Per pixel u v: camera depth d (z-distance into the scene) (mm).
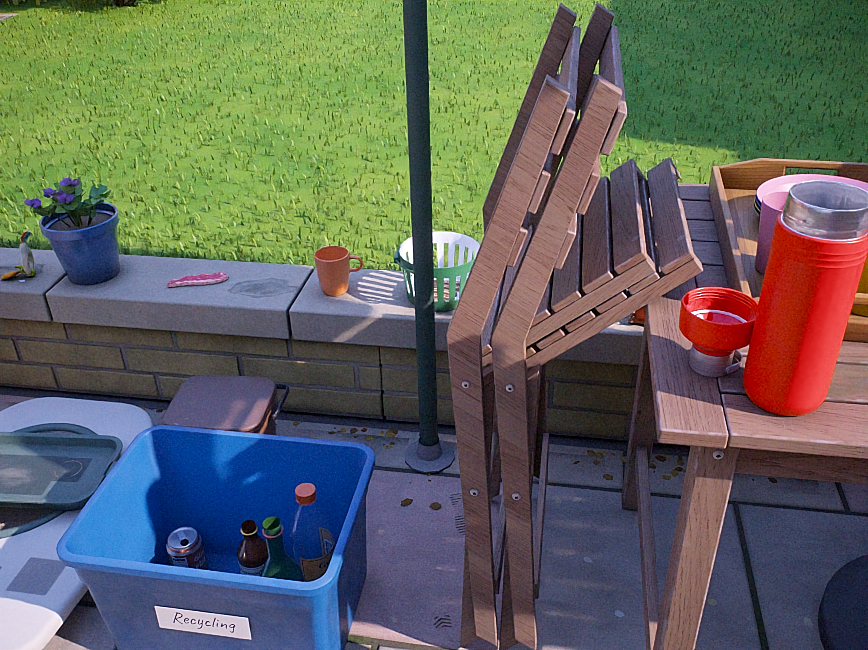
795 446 839
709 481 913
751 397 878
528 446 1169
